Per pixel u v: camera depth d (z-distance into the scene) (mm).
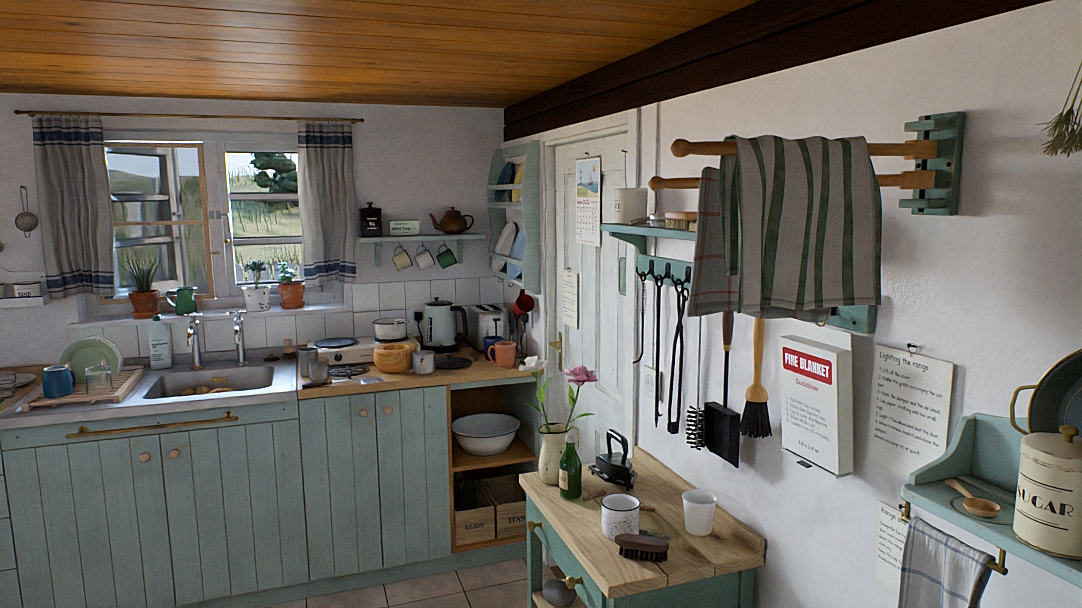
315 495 2612
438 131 3140
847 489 1254
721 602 1495
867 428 1202
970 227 995
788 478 1410
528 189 2709
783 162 939
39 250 2703
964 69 989
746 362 1523
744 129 1480
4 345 2710
